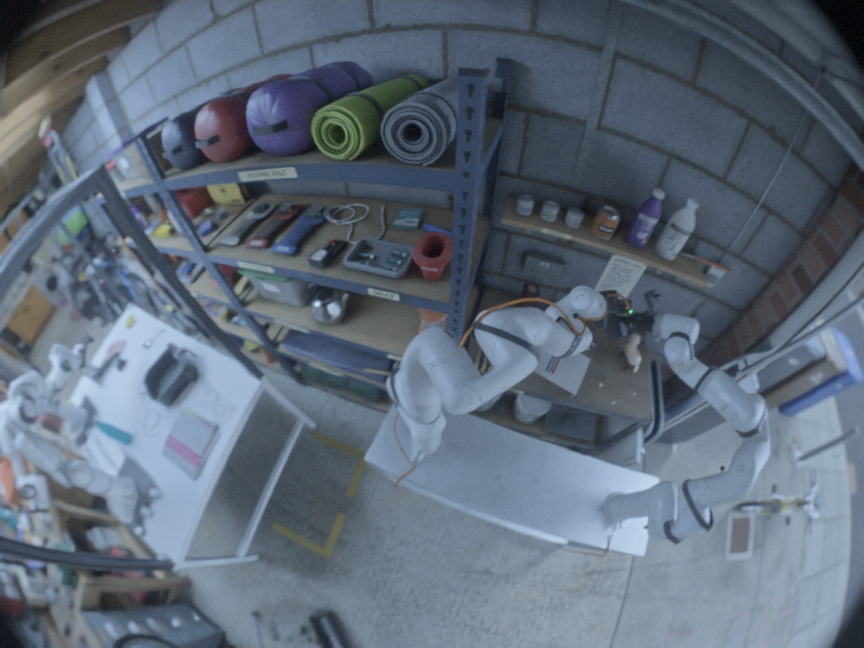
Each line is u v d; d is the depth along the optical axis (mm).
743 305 774
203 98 781
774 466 1299
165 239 1073
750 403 390
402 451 954
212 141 511
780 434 1443
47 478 747
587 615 1070
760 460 336
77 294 1726
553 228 786
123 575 783
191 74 674
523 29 458
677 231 637
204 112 466
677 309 965
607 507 820
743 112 335
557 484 898
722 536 1137
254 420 1842
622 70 447
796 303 493
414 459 950
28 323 2087
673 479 1476
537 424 1346
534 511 852
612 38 388
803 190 340
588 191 776
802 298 465
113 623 398
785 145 303
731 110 355
